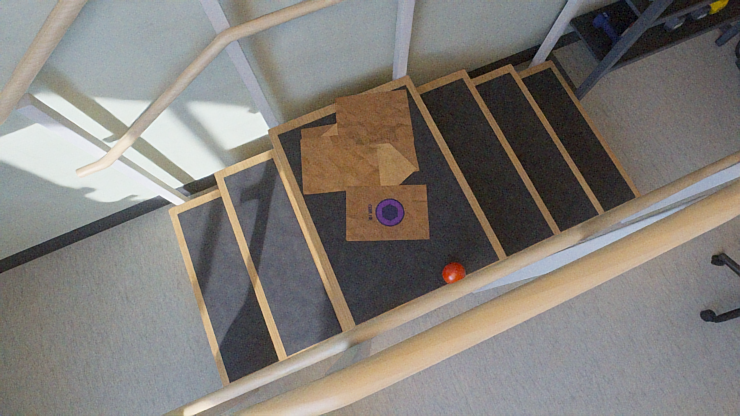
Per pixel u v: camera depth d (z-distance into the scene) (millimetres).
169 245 1790
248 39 1155
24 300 1727
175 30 1023
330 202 1357
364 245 1313
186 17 1002
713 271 1727
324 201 1358
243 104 1422
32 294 1734
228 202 1524
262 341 1522
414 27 1426
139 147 1395
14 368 1647
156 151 1457
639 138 1911
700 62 2030
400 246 1311
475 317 432
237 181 1545
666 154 1886
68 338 1680
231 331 1534
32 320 1703
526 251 790
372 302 1261
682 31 1729
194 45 1093
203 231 1647
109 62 1025
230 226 1652
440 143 1416
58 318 1704
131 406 1602
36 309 1716
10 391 1622
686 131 1919
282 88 1432
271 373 826
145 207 1794
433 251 1305
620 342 1649
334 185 1371
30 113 938
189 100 1285
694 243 1763
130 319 1700
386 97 1467
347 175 1379
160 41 1034
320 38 1278
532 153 1646
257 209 1512
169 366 1645
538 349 1646
